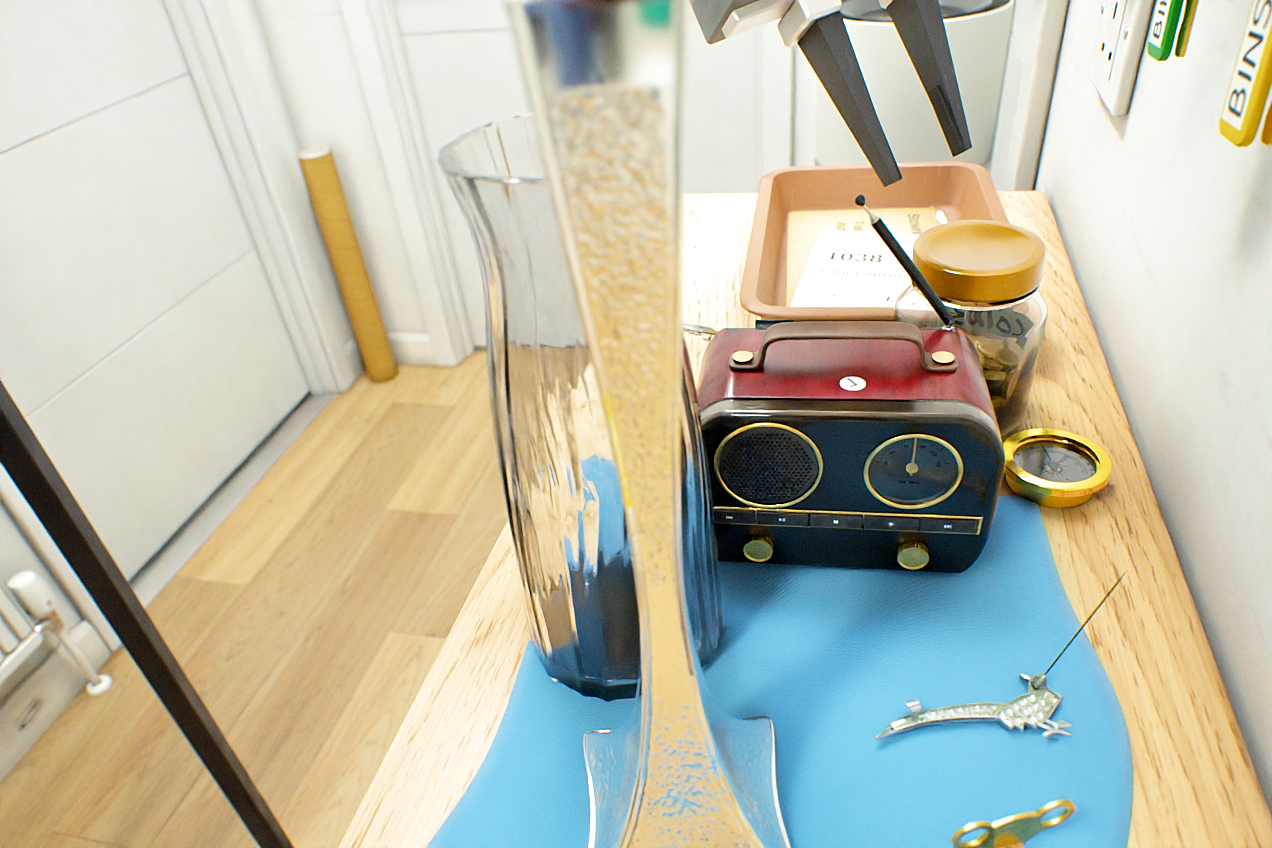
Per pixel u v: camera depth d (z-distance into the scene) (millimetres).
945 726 313
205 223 1940
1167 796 285
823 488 350
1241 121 252
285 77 2023
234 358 2060
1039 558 373
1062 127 666
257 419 2154
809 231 660
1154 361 427
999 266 393
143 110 1755
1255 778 287
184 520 1938
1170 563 366
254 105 1931
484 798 307
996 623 347
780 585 376
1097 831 277
